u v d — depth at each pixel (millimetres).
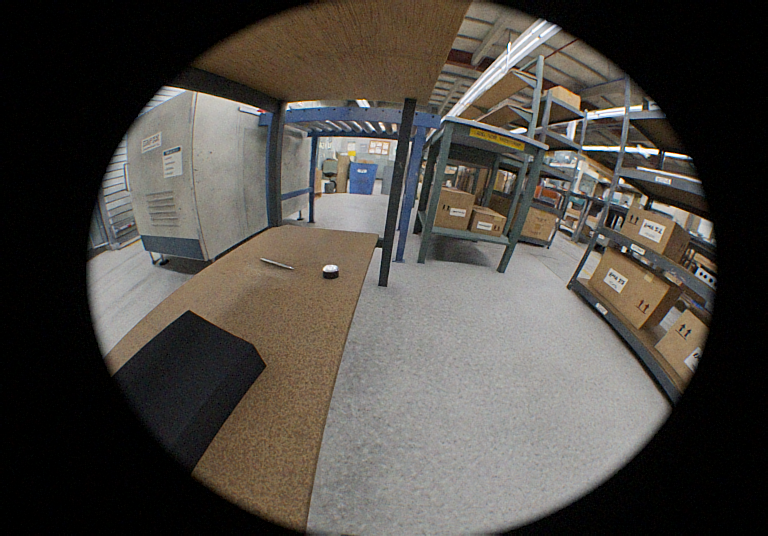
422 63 275
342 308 387
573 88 2091
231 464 98
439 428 377
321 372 252
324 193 3249
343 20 128
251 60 194
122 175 646
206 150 501
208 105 390
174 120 332
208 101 378
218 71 190
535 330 742
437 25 139
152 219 539
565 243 2504
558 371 539
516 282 1125
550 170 1522
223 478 77
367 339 627
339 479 235
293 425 171
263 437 144
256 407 177
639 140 2393
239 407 168
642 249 601
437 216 1152
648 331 593
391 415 403
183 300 299
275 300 372
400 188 691
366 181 3329
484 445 330
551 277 1271
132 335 172
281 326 315
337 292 431
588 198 2424
